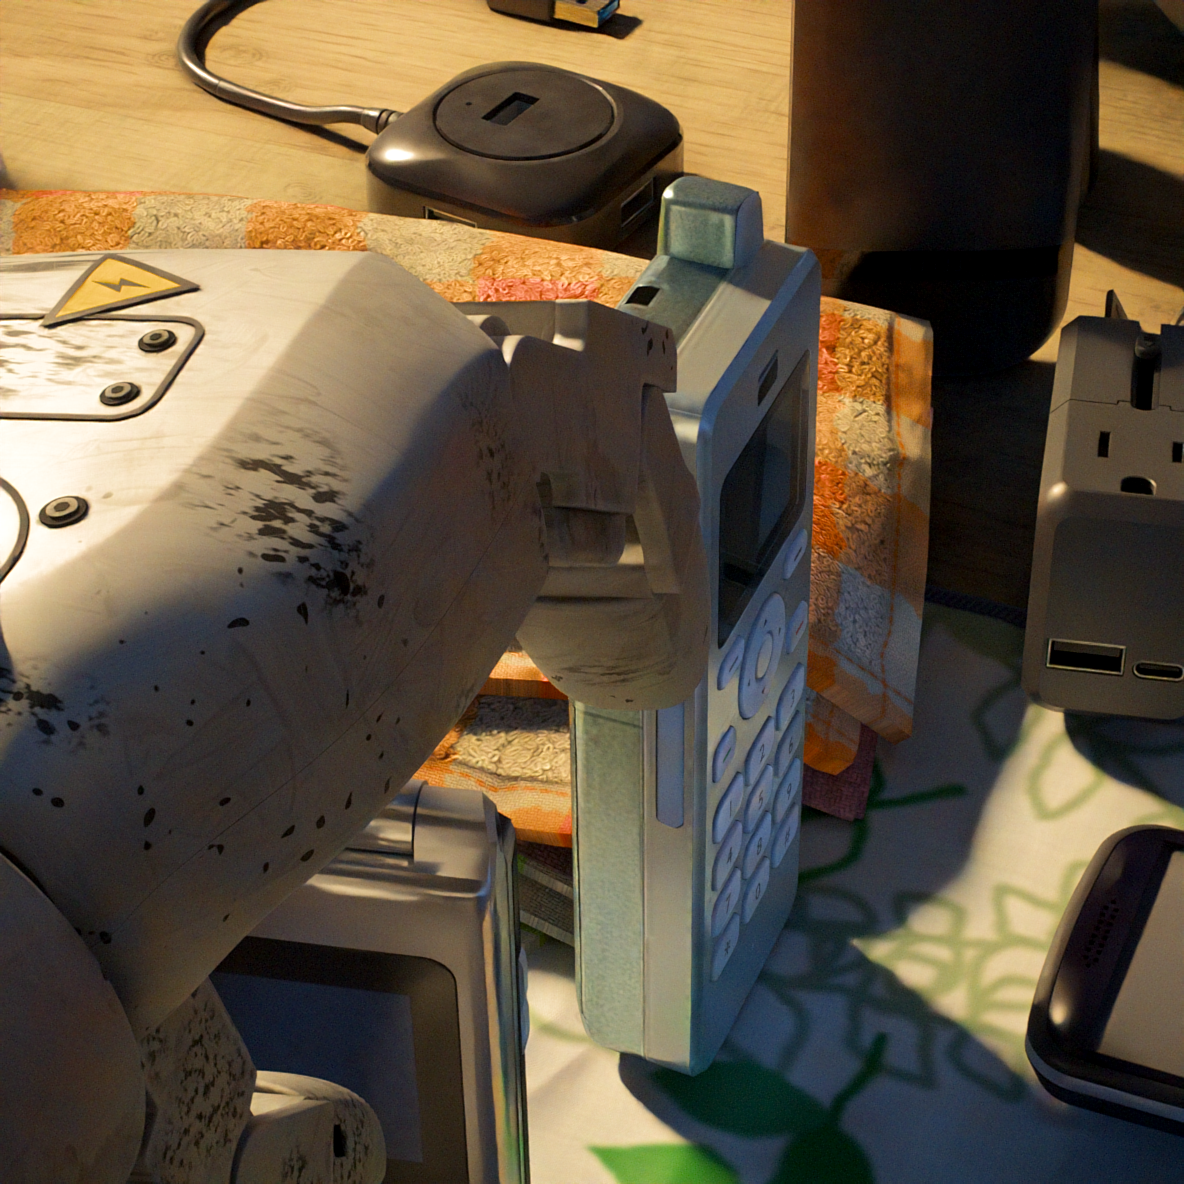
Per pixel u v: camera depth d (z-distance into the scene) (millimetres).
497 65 683
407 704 272
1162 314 638
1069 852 511
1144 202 673
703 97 711
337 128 703
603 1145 463
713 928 452
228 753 254
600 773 436
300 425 269
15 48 738
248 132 702
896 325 583
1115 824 516
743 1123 466
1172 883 485
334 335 280
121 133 704
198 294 288
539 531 295
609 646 362
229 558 257
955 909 501
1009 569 572
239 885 260
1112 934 474
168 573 254
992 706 541
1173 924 478
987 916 500
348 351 278
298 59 729
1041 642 522
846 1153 461
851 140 577
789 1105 469
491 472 283
